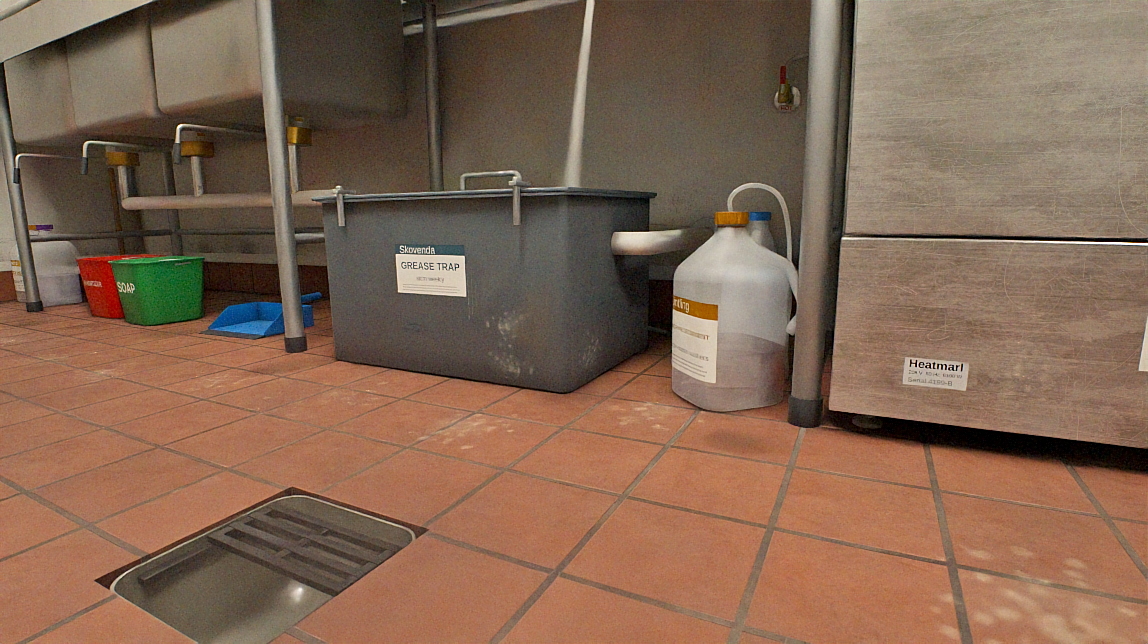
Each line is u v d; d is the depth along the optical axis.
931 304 0.696
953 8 0.634
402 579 0.482
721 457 0.716
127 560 0.505
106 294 1.745
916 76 0.662
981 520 0.554
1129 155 0.585
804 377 0.799
